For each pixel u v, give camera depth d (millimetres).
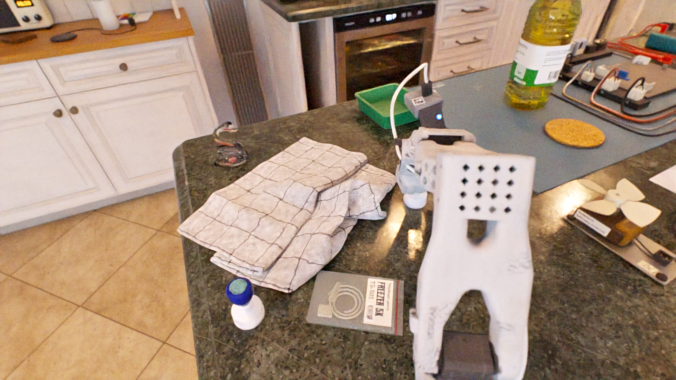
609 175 563
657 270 415
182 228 501
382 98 783
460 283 200
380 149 643
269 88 2295
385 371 342
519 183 187
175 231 1748
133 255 1636
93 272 1568
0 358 1280
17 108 1427
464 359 208
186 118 1738
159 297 1456
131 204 1919
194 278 450
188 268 467
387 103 779
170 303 1432
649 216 418
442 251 198
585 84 793
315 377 340
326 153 618
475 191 190
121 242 1703
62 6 1619
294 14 1463
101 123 1595
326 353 358
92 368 1240
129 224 1798
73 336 1336
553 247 454
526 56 672
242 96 2125
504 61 2114
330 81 1776
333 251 440
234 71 2043
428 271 201
